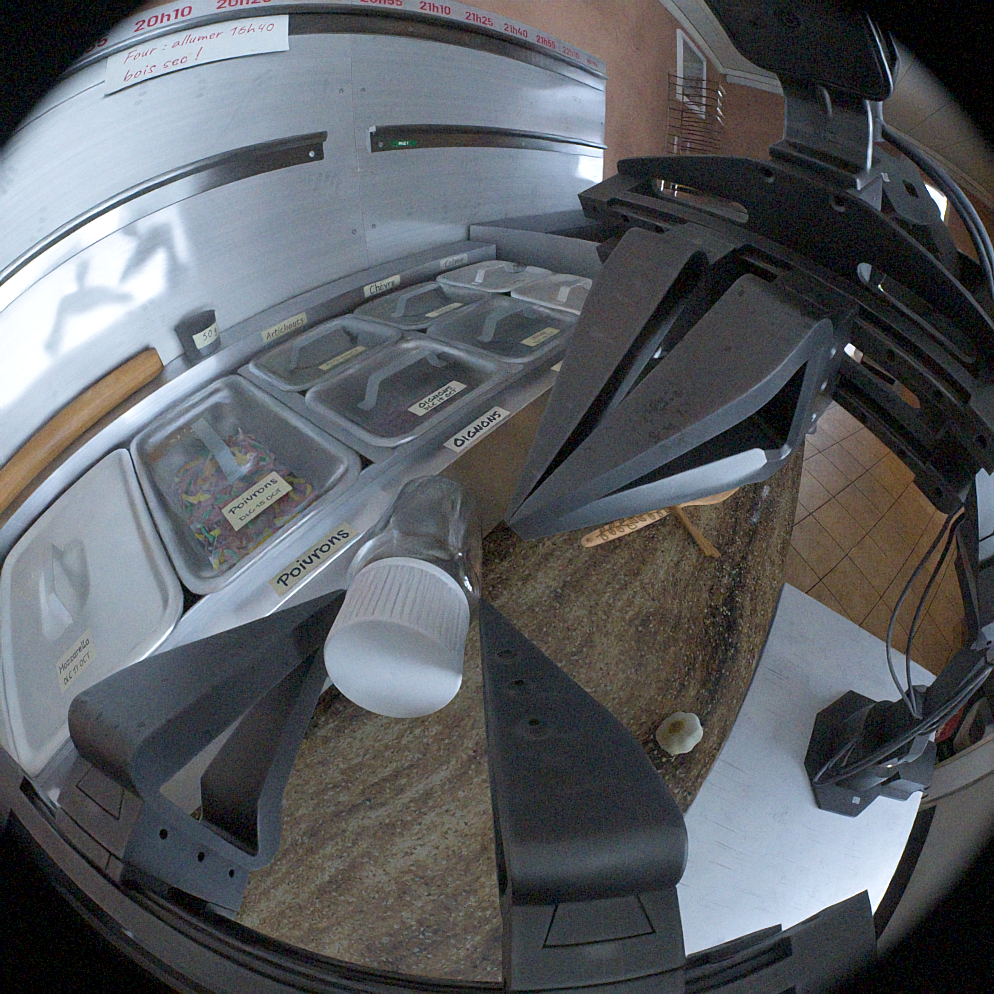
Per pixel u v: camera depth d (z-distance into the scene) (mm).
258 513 283
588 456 80
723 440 88
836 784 325
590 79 750
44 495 275
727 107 1566
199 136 286
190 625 222
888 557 1480
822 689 445
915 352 50
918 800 239
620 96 903
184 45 141
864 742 306
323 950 178
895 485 1864
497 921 227
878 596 1333
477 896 248
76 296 270
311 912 212
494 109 636
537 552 538
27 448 254
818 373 66
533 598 489
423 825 302
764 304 60
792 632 523
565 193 987
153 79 155
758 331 60
